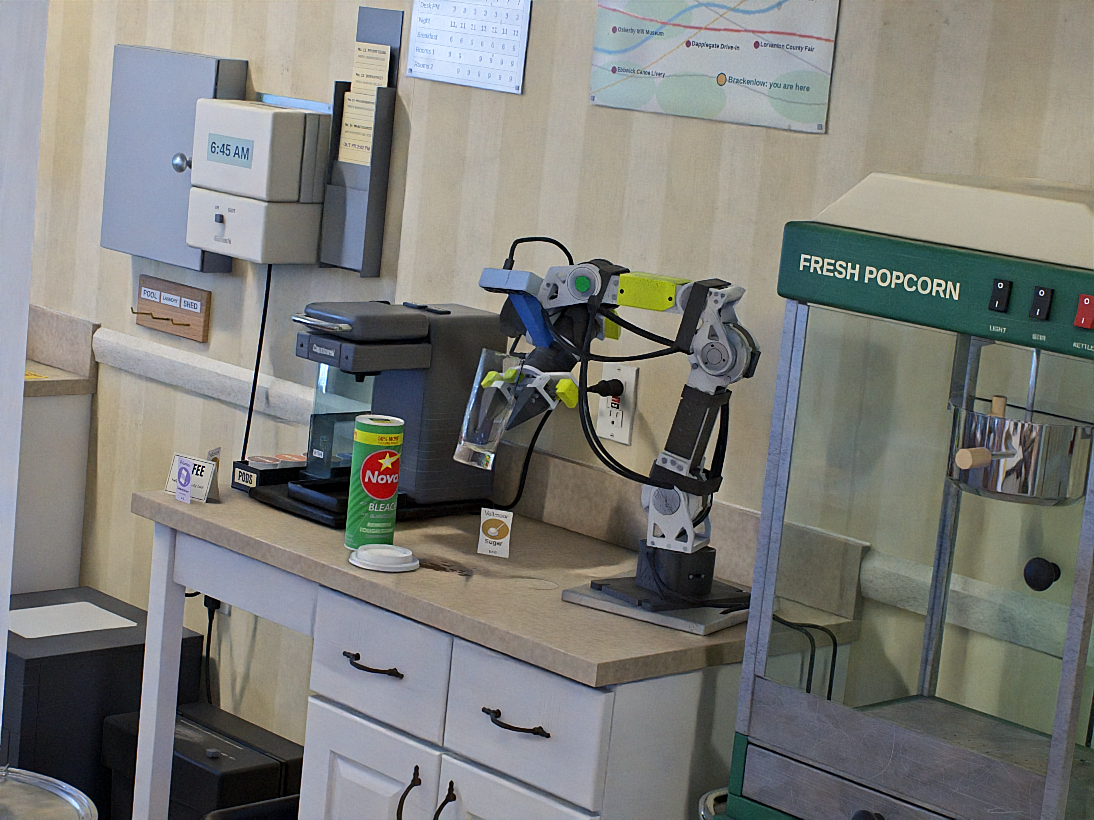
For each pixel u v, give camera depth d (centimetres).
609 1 345.1
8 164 154.6
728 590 315.9
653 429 343.2
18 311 161.8
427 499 349.0
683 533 312.3
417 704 310.9
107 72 435.1
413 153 377.0
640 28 341.0
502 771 300.1
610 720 288.6
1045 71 293.9
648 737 293.9
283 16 398.5
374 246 382.1
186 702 418.9
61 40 445.2
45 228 451.8
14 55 153.1
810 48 319.3
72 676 400.9
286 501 344.6
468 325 348.0
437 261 374.2
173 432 425.8
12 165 155.7
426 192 375.3
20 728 395.6
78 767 405.3
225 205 390.8
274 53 400.6
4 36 150.0
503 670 299.0
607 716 288.1
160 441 428.7
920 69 307.2
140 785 356.8
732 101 329.4
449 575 318.5
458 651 304.8
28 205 161.6
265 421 406.9
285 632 405.6
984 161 300.8
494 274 307.7
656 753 295.6
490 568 324.8
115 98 422.1
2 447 161.2
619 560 337.5
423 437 346.7
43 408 436.3
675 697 296.1
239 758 387.6
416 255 377.6
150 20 425.0
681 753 298.9
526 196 359.4
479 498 356.7
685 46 335.1
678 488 308.1
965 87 302.4
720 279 332.9
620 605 306.4
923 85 306.9
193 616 424.0
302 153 386.9
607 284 308.8
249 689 413.4
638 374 344.7
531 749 296.0
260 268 405.9
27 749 397.4
